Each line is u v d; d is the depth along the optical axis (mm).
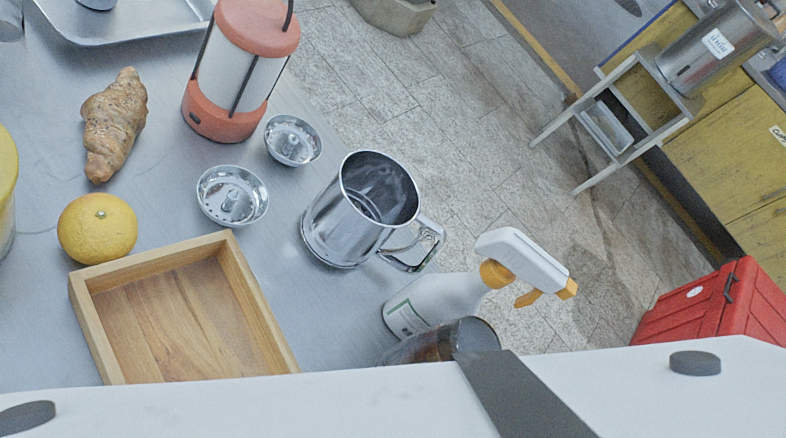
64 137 521
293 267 586
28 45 552
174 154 580
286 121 669
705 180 2578
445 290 536
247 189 592
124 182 532
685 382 58
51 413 59
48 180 491
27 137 501
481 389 59
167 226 533
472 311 538
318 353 548
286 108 709
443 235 568
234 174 586
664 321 1968
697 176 2596
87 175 496
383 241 569
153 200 539
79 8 611
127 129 525
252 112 600
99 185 516
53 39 572
